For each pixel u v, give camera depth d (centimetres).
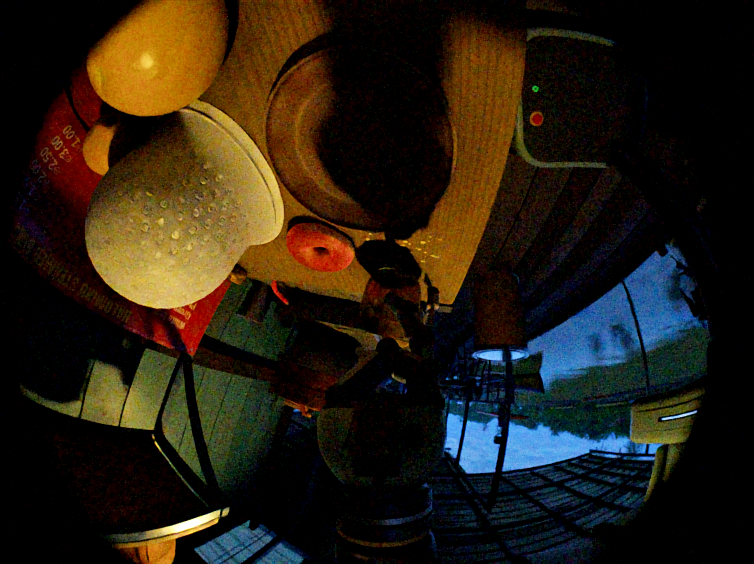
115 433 15.3
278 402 84.9
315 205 17.5
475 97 7.6
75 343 16.0
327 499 163.5
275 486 157.1
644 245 50.7
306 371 47.8
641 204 38.1
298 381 46.5
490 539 86.3
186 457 41.7
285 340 106.2
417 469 7.6
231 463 62.2
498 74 5.8
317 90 9.1
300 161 14.6
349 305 59.1
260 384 86.8
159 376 39.4
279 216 21.8
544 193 70.1
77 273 12.6
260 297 60.2
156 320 29.1
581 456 192.1
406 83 7.5
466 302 185.4
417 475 7.4
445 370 344.3
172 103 5.7
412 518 5.5
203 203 12.6
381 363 12.8
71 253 11.0
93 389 18.5
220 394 62.8
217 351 61.1
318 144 13.0
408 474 7.3
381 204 17.0
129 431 18.7
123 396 26.8
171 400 31.0
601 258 79.8
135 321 24.4
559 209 72.6
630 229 52.4
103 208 6.6
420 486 7.1
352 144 12.6
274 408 83.5
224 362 61.6
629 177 21.5
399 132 10.9
